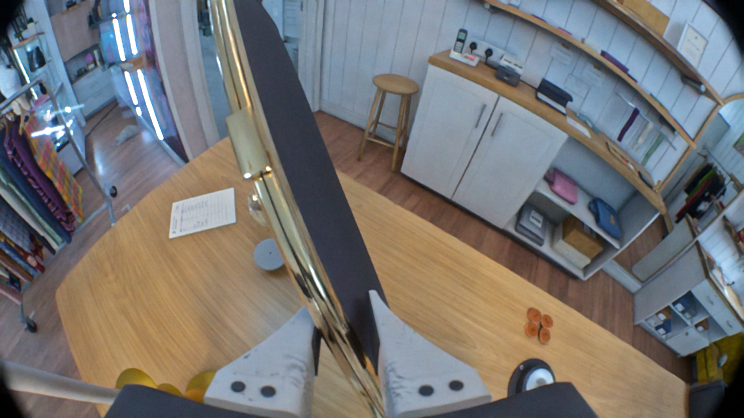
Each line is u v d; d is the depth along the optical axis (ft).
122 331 0.733
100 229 3.869
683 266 2.712
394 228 1.352
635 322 3.810
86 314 0.689
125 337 0.722
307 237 0.296
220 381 0.176
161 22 2.402
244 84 0.269
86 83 5.675
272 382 0.190
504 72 3.495
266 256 1.064
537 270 4.817
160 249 1.059
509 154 4.019
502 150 4.058
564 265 4.588
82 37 4.052
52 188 2.086
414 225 1.380
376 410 0.296
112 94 7.447
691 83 1.344
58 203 2.222
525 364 0.913
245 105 0.269
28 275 1.641
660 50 1.627
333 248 0.396
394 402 0.183
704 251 2.163
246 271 1.088
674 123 1.835
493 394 0.833
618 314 4.087
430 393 0.184
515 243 5.230
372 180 5.887
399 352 0.252
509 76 3.484
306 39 5.744
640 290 4.211
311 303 0.284
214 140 4.866
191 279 1.004
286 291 1.061
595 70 2.925
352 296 0.391
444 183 5.265
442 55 3.918
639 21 1.447
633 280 4.381
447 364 0.225
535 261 4.967
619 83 2.711
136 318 0.802
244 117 0.245
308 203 0.366
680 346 2.605
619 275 4.646
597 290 4.552
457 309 1.097
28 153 1.392
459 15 3.890
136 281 0.915
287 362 0.224
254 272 1.092
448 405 0.172
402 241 1.306
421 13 4.264
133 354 0.689
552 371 0.837
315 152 0.514
